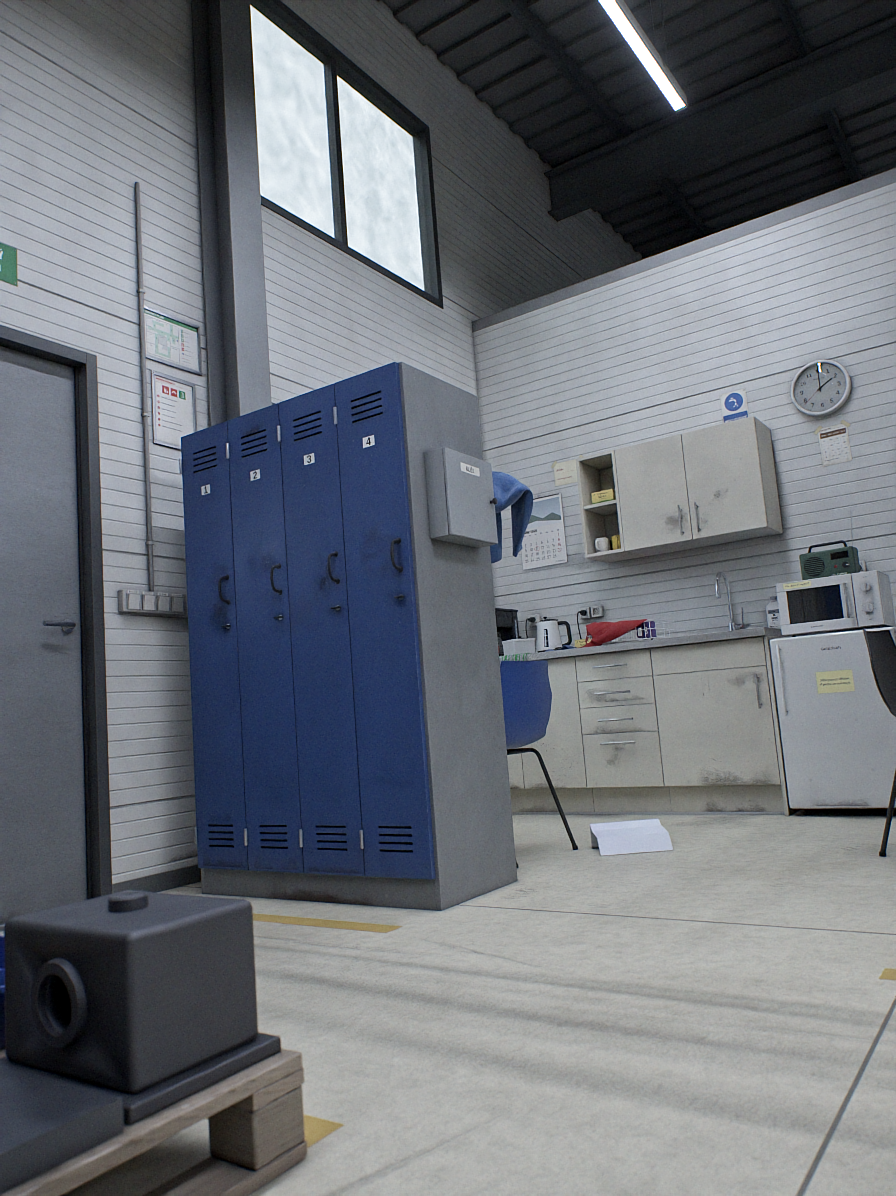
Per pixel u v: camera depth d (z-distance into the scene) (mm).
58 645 3389
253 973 1310
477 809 3053
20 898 3142
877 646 3421
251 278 4143
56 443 3496
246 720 3320
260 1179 1208
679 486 4969
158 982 1176
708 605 5164
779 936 2235
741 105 6743
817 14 6215
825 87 6404
